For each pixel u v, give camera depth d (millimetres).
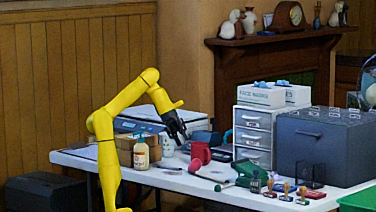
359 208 3547
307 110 4099
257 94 4105
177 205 5650
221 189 3824
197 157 4195
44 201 4568
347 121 3868
